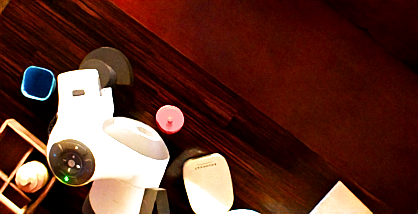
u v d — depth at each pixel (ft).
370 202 4.841
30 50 4.643
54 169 3.017
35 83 4.634
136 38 4.704
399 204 5.882
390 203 5.875
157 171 3.182
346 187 4.826
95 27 4.680
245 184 4.766
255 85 5.767
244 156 4.765
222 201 4.614
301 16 5.805
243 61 5.762
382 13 5.194
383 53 5.871
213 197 4.609
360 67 5.858
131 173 3.115
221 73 5.747
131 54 4.701
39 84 4.639
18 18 4.635
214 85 4.748
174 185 4.726
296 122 5.796
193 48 5.734
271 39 5.782
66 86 3.385
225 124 4.754
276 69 5.784
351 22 5.844
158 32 5.712
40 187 4.264
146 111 4.710
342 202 4.785
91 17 4.678
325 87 5.827
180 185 4.729
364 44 5.857
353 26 5.846
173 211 4.726
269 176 4.780
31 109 4.644
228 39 5.756
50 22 4.654
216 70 5.745
